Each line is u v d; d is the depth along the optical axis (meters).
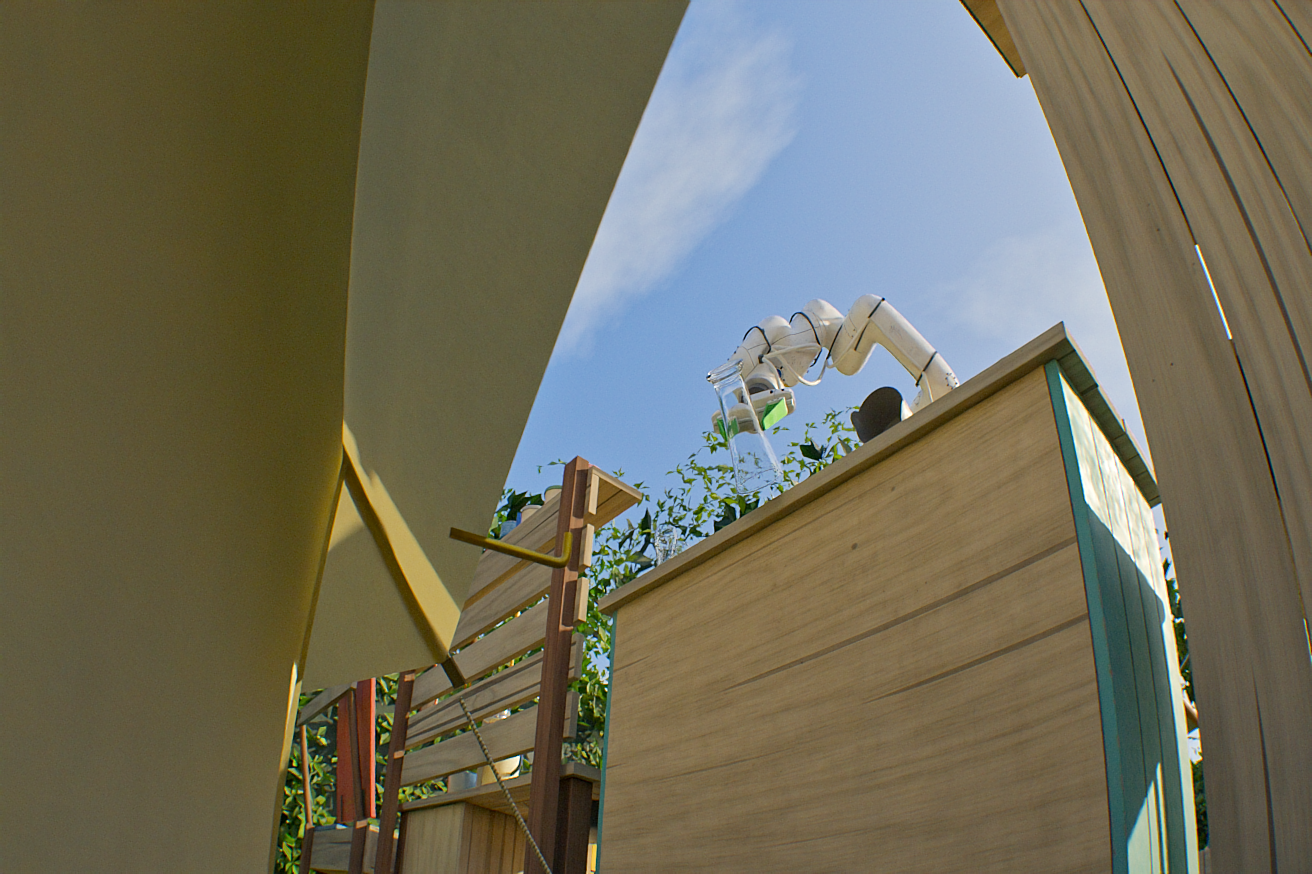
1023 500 0.898
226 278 0.221
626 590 1.538
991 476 0.951
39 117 0.085
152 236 0.148
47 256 0.099
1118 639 0.779
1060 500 0.852
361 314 0.489
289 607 0.466
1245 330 0.667
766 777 1.102
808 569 1.178
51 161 0.093
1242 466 0.638
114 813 0.170
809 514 1.215
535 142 0.280
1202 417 0.695
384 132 0.367
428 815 2.078
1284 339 0.620
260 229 0.249
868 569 1.079
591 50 0.240
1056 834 0.715
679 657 1.363
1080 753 0.726
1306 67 0.627
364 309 0.481
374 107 0.366
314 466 0.492
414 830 2.132
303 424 0.424
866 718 0.993
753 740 1.150
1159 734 0.834
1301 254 0.614
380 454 0.572
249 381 0.277
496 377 0.373
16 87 0.075
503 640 1.920
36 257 0.095
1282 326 0.625
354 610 0.710
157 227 0.150
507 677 1.838
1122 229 0.848
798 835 1.015
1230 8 0.743
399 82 0.336
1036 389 0.928
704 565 1.392
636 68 0.230
